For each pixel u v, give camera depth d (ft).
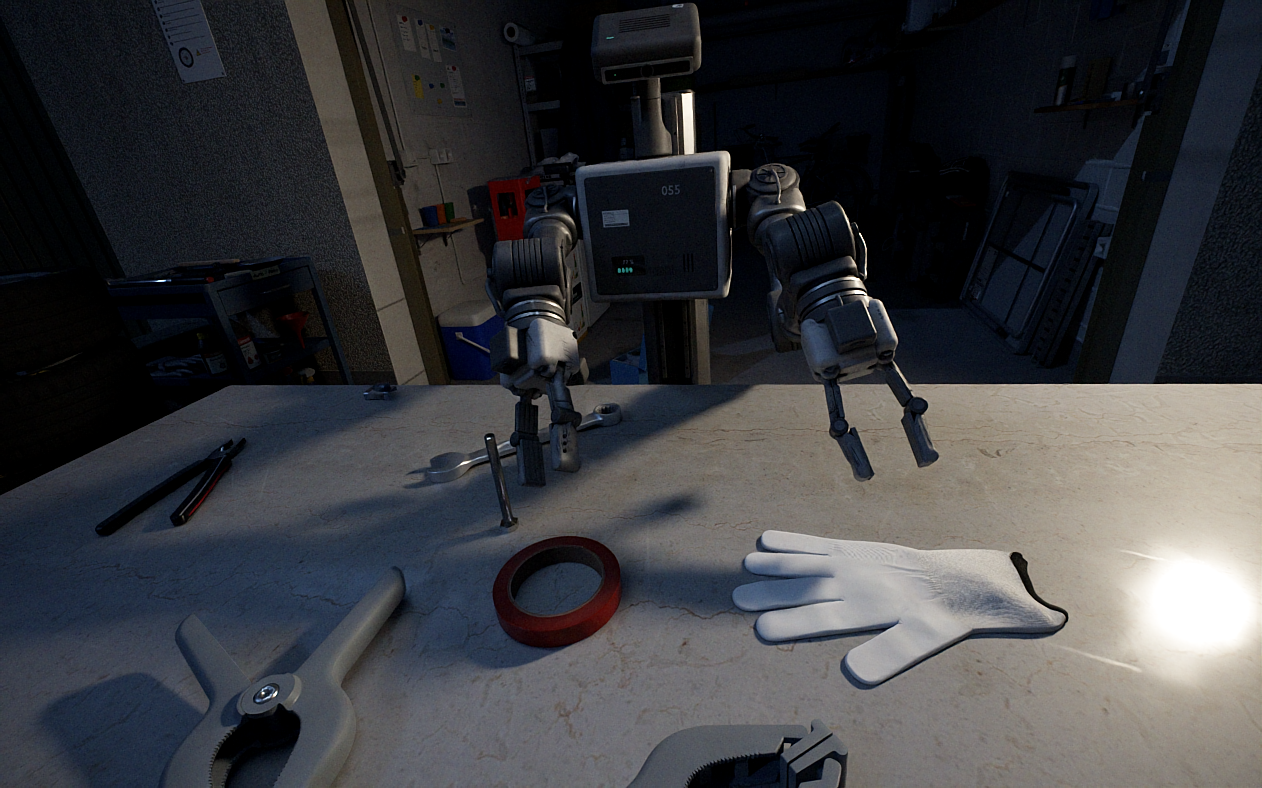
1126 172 6.741
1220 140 4.637
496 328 9.810
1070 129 8.017
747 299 12.835
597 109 12.185
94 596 1.656
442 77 9.606
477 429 2.447
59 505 2.186
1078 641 1.198
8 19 6.808
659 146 3.360
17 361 4.310
